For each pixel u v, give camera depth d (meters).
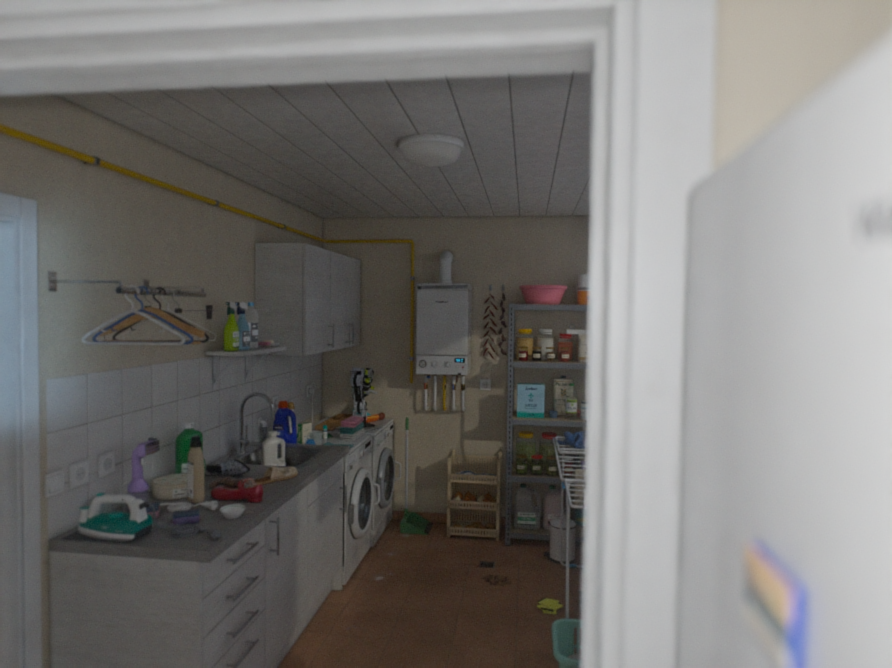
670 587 0.540
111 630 2.133
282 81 0.735
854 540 0.227
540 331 4.621
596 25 0.582
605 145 0.588
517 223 4.759
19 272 2.012
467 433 4.868
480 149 2.814
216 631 2.203
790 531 0.281
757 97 0.529
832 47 0.519
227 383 3.433
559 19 0.571
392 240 4.846
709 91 0.522
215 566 2.189
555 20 0.573
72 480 2.257
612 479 0.554
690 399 0.456
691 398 0.454
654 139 0.529
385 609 3.487
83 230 2.303
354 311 4.768
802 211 0.275
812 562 0.260
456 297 4.541
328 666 2.924
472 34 0.602
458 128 2.494
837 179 0.244
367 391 4.756
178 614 2.096
